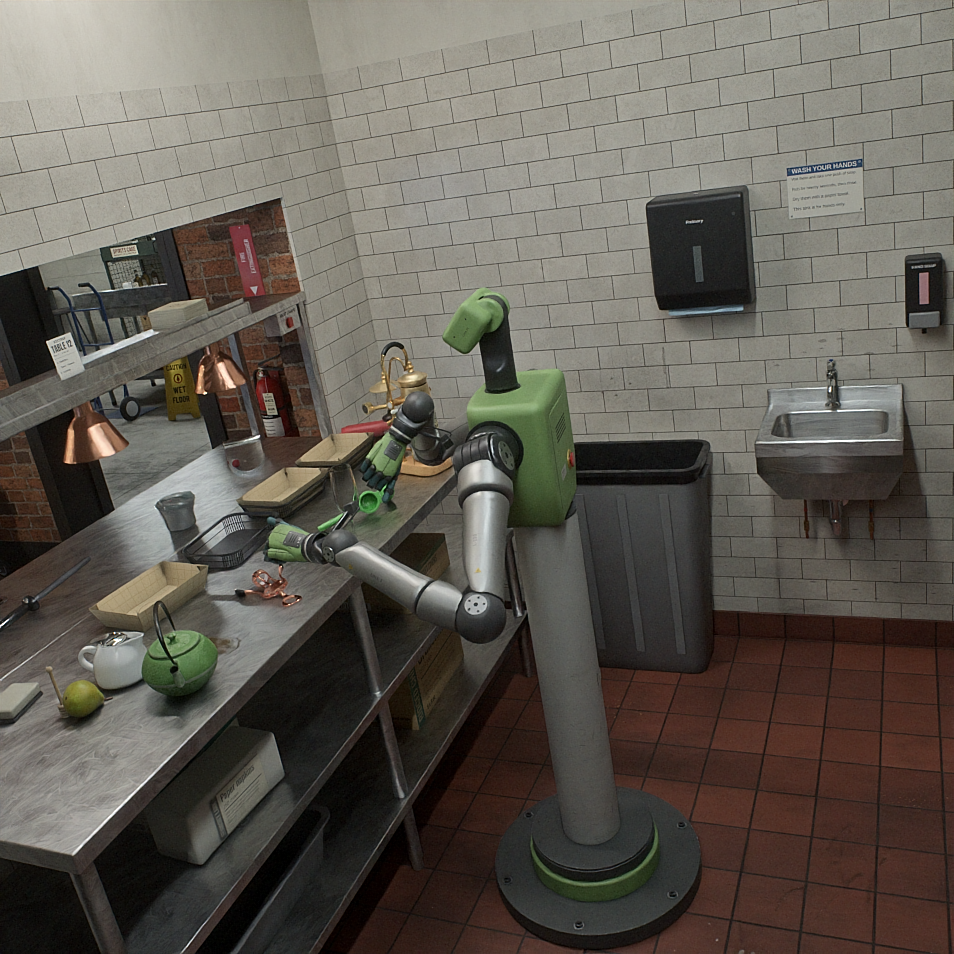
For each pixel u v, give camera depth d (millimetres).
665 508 3124
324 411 3307
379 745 2850
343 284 3420
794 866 2491
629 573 3275
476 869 2671
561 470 2138
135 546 2709
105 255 10755
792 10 2714
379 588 1843
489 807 2897
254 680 1952
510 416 2025
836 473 2808
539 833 2555
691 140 2947
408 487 2776
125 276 11560
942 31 2600
